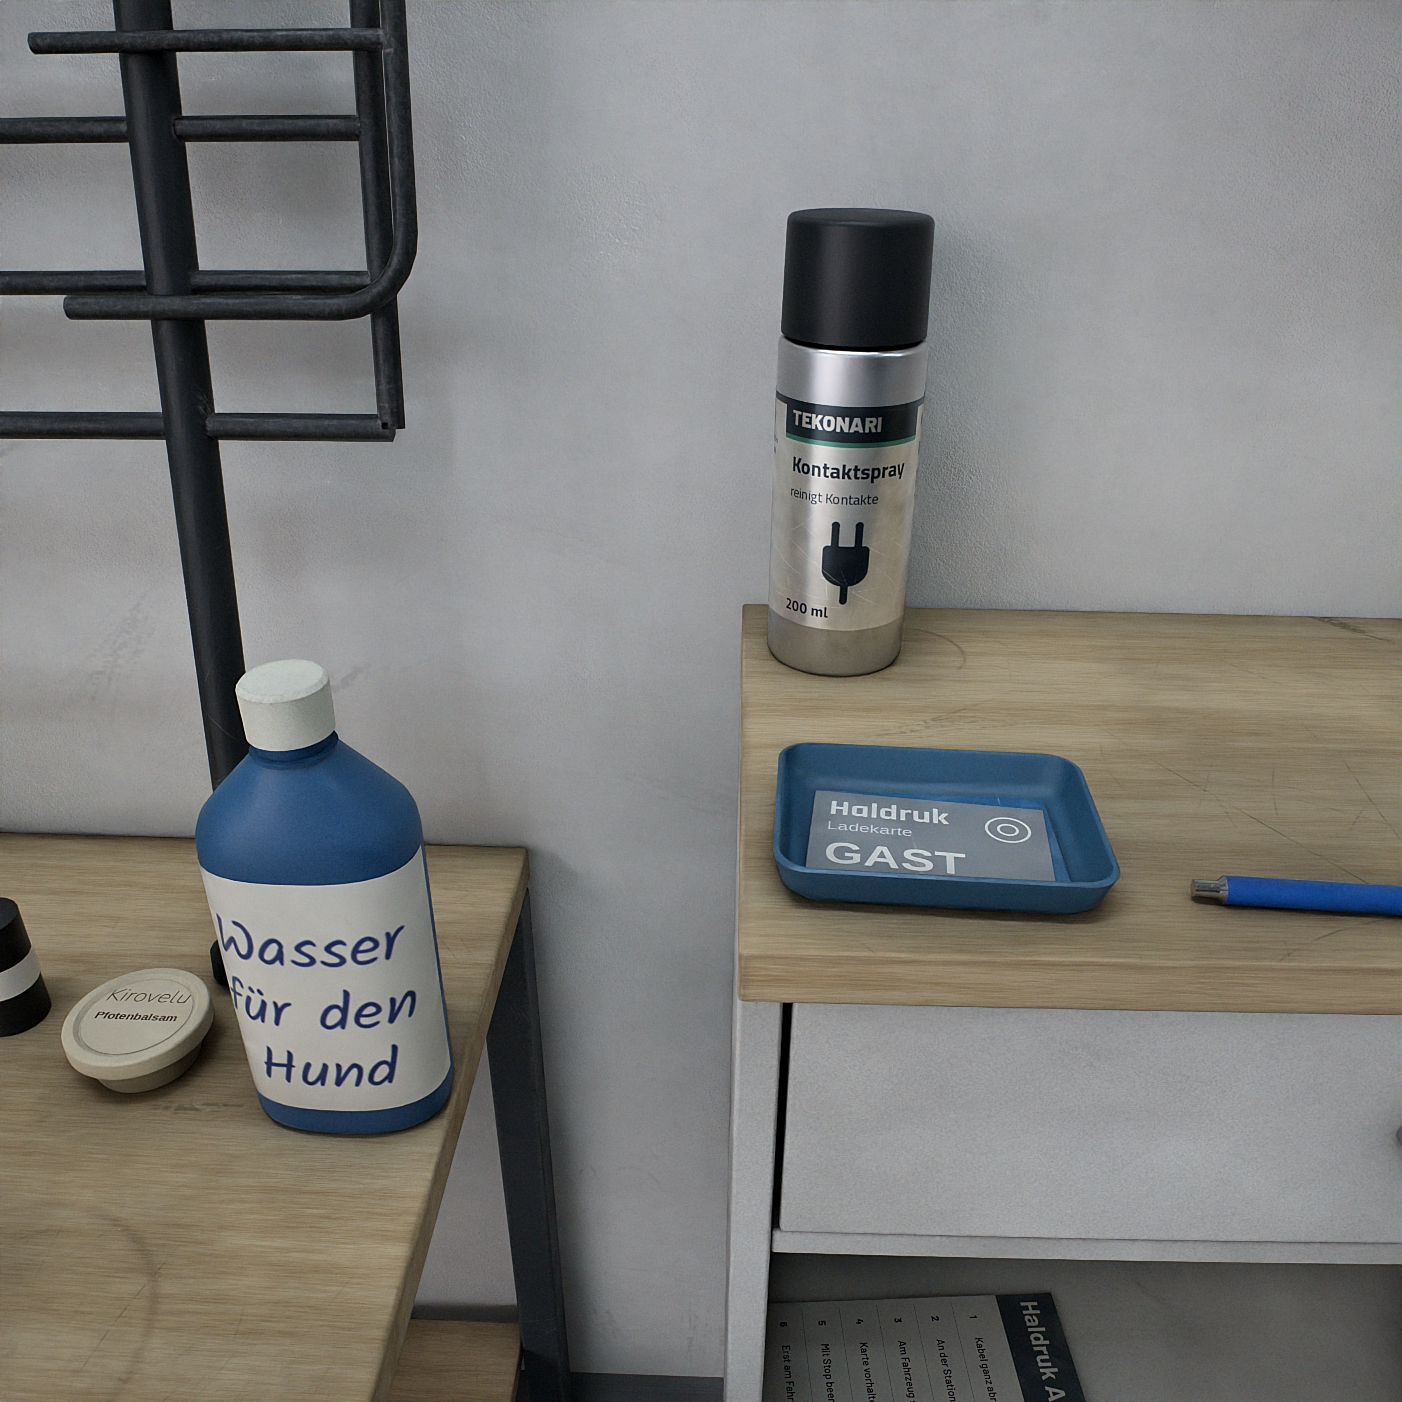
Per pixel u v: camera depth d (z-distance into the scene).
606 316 0.553
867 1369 0.754
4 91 0.513
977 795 0.446
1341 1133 0.413
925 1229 0.443
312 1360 0.410
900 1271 0.823
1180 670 0.551
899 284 0.462
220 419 0.498
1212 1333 0.780
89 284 0.481
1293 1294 0.806
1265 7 0.483
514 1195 0.790
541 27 0.496
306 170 0.526
